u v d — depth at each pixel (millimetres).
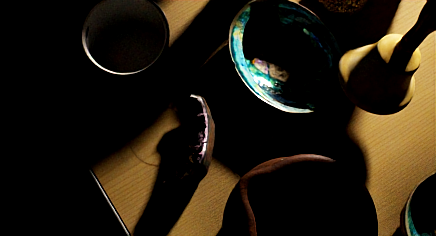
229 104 685
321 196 636
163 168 667
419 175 675
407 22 712
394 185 672
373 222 492
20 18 645
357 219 523
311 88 676
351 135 682
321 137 680
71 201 1569
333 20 709
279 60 690
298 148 677
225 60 695
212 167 669
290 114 685
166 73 690
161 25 649
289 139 679
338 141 680
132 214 656
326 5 690
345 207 580
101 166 666
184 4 707
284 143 678
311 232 649
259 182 500
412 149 681
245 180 487
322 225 649
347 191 519
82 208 1566
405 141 683
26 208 1561
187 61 693
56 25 697
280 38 693
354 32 707
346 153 678
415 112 690
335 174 499
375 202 668
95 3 619
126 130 675
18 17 641
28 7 634
